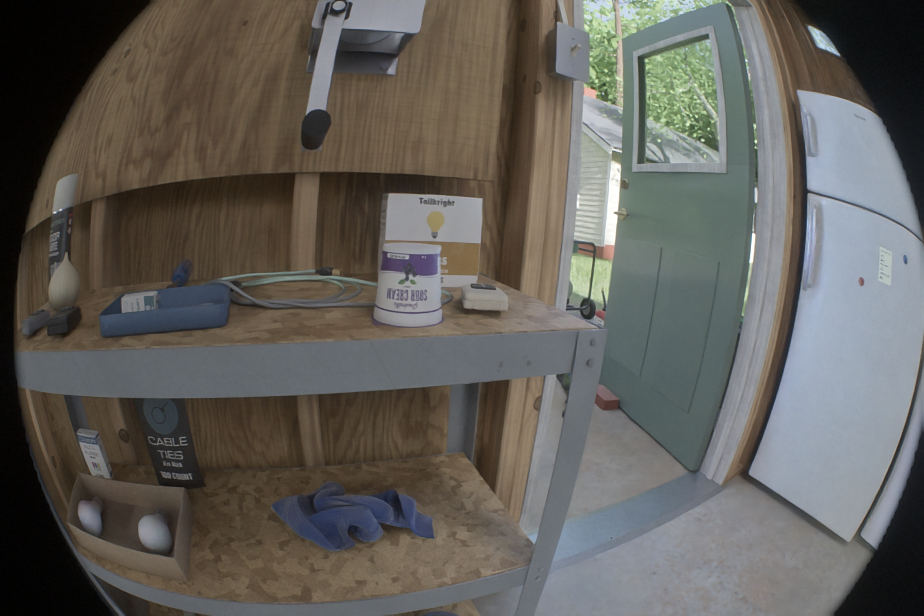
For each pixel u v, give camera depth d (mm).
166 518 417
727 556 988
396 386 355
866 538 646
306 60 487
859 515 724
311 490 614
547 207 733
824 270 1042
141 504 434
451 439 775
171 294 365
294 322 359
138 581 284
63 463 490
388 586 446
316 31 448
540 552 498
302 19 454
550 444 1730
